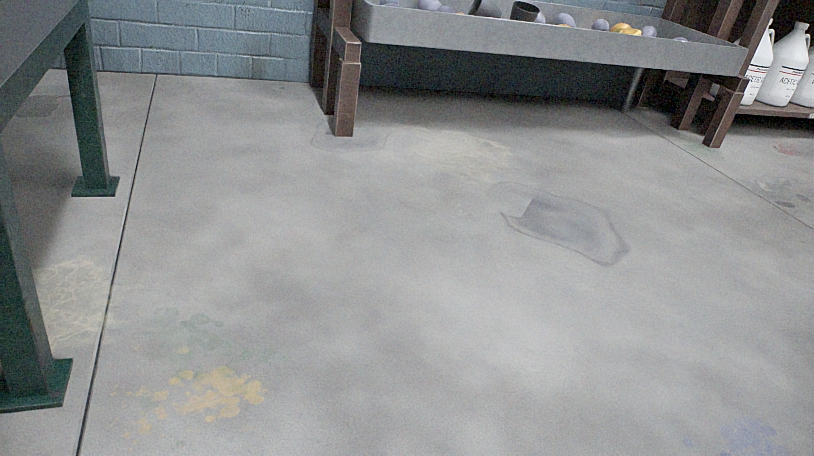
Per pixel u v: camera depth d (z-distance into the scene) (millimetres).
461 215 1207
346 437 673
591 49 1568
